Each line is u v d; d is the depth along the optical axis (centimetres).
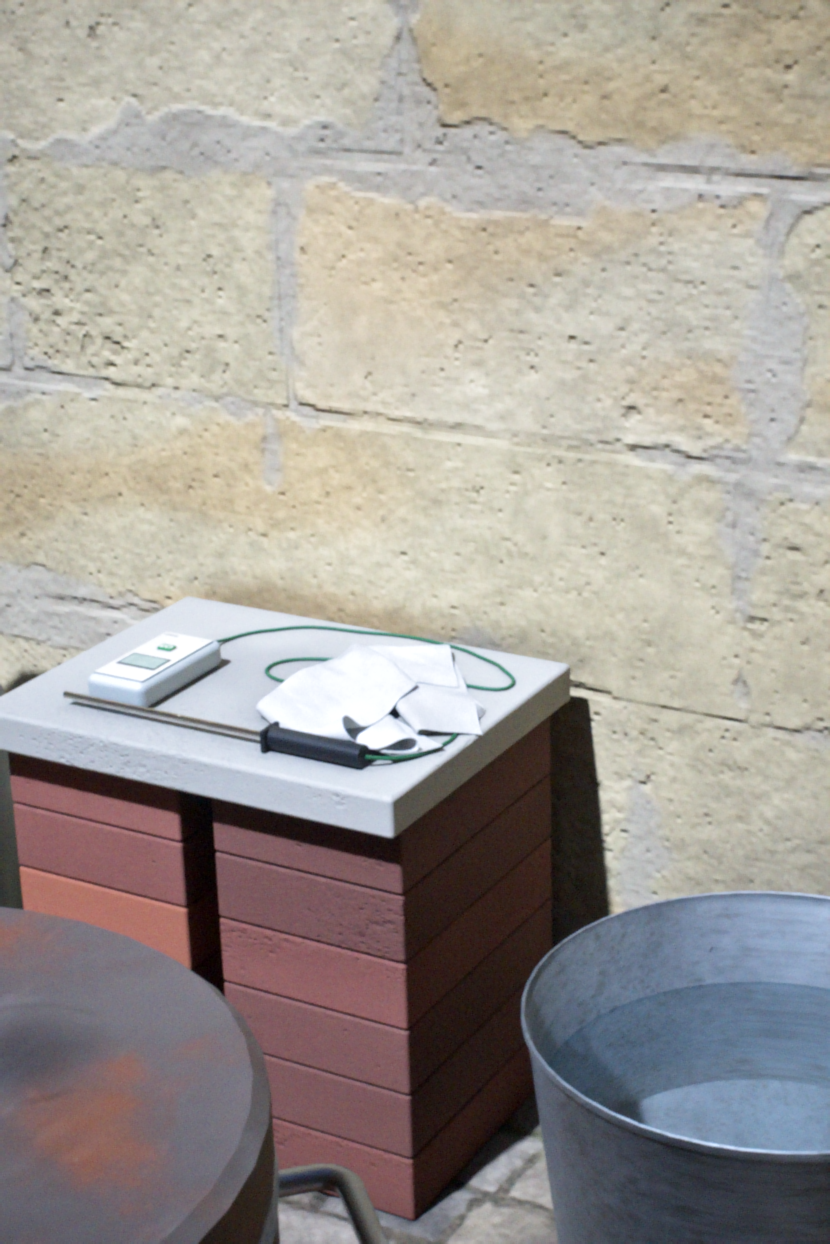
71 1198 121.7
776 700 233.3
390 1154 229.1
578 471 236.3
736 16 212.0
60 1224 119.5
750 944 232.4
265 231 246.3
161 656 237.2
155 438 263.3
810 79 210.6
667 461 231.0
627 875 250.1
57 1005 140.9
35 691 237.4
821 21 208.1
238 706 232.1
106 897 237.1
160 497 265.8
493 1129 244.0
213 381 256.3
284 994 229.0
